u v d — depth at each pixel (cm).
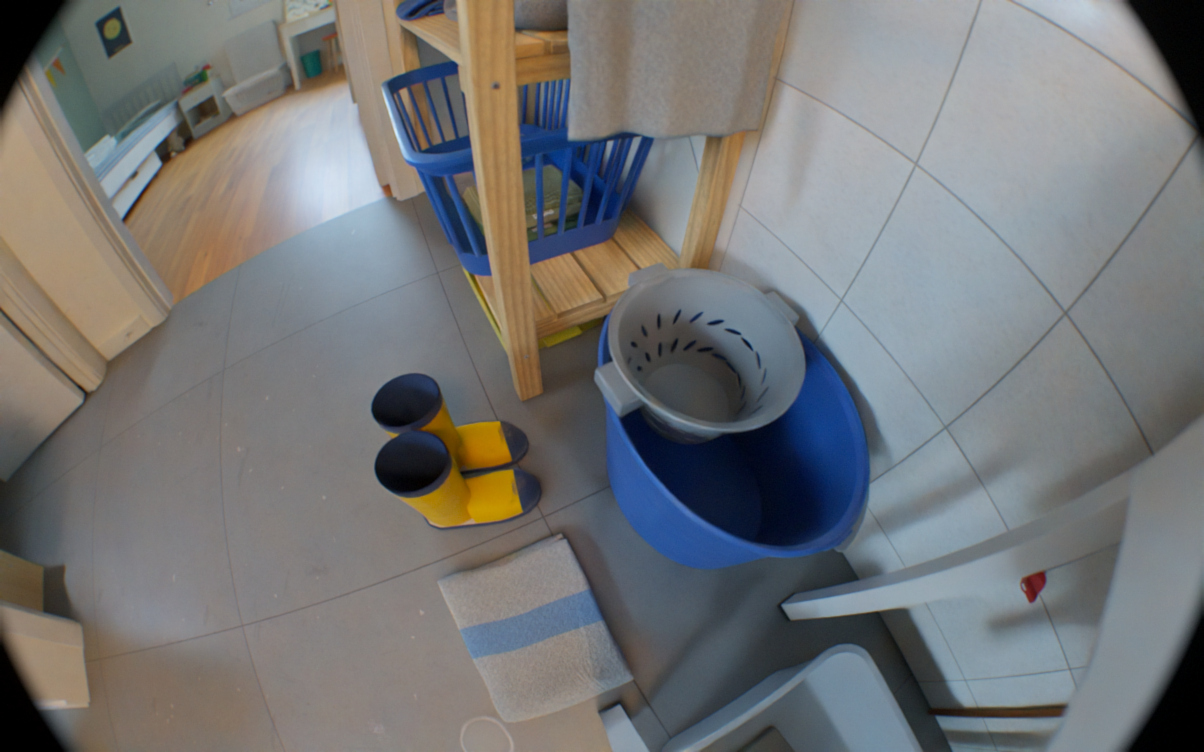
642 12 23.2
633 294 47.9
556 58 32.4
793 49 33.0
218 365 73.6
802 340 49.1
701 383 57.0
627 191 63.9
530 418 70.7
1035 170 16.9
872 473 48.3
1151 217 8.2
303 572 52.3
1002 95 16.3
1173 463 5.1
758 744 39.7
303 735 36.2
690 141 57.0
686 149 59.2
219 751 28.7
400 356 76.8
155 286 75.5
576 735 43.0
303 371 73.9
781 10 25.3
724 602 54.6
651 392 55.9
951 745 33.2
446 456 50.1
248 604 47.0
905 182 30.2
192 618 42.2
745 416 48.0
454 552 57.5
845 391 44.5
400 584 53.8
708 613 53.7
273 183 122.3
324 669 43.9
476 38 25.2
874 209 35.2
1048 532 14.5
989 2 12.0
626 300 47.3
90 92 98.0
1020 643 24.6
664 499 40.4
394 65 75.4
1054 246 17.9
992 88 16.7
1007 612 27.3
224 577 48.5
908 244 33.0
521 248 46.5
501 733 42.4
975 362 29.7
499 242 44.3
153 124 139.1
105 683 25.0
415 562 56.0
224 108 204.7
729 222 58.4
